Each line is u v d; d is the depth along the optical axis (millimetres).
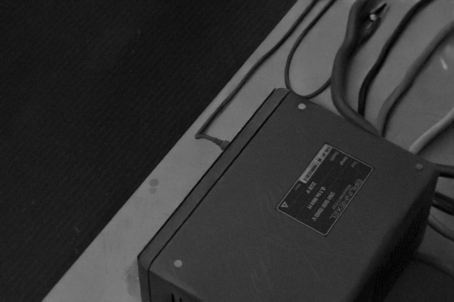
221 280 852
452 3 1169
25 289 1888
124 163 2035
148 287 882
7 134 2068
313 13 1159
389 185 903
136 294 973
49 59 2170
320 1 1169
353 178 906
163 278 858
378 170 911
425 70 1118
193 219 883
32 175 2018
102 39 2200
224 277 854
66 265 1914
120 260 992
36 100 2113
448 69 1119
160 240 872
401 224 886
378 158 918
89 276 982
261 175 907
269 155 918
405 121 1082
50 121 2085
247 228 879
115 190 2002
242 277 854
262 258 864
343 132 932
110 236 1006
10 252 1927
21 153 2044
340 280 854
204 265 859
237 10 2247
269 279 853
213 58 2176
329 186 901
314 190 899
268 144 924
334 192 898
